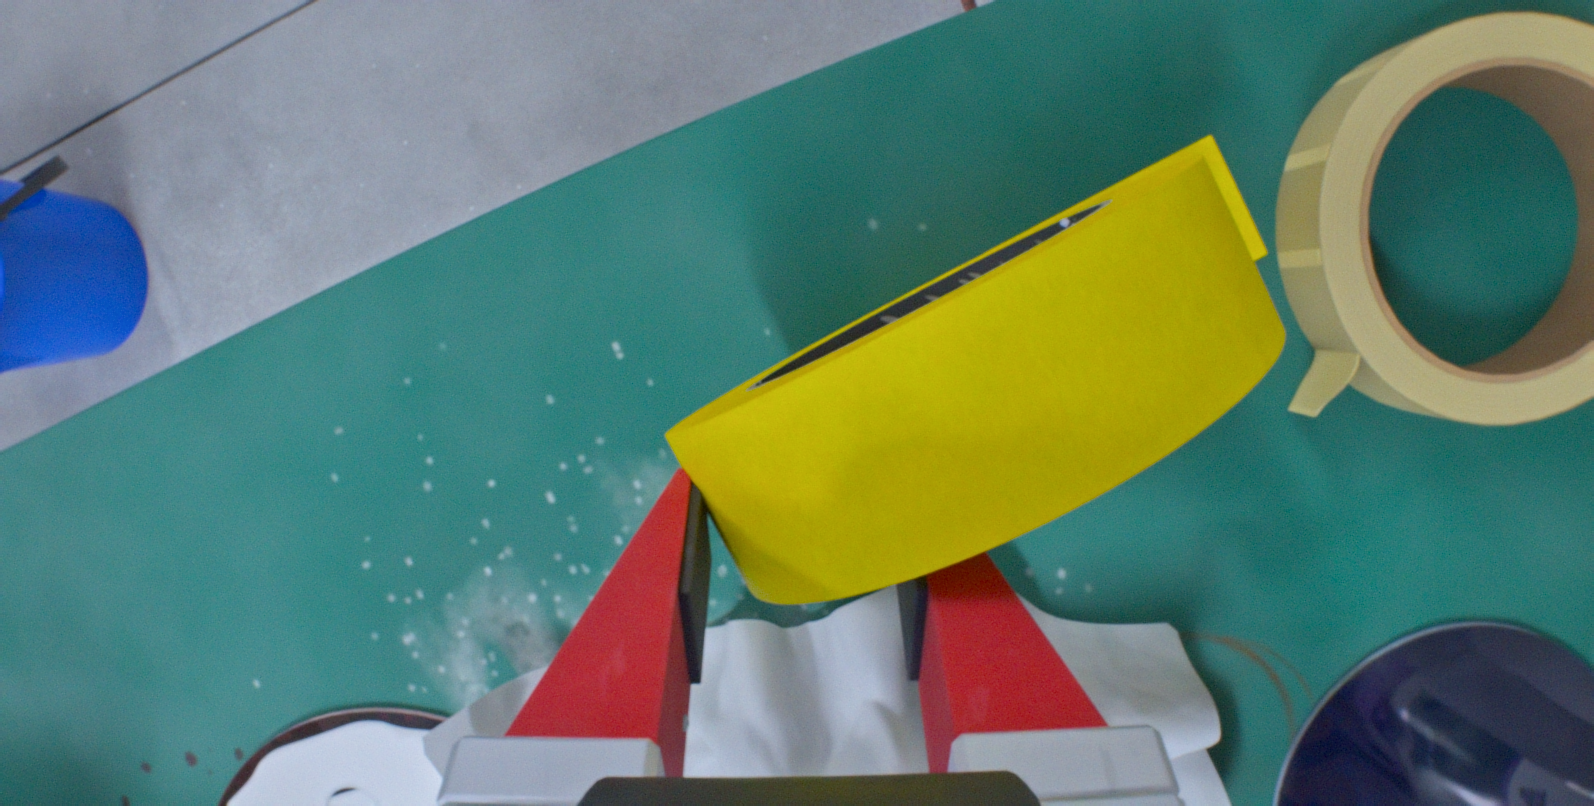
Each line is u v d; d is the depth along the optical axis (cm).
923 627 15.7
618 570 15.6
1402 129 23.3
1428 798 25.5
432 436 26.0
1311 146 22.3
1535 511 24.3
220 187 113.0
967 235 24.4
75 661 27.8
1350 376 22.0
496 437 25.9
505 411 25.8
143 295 114.5
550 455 25.9
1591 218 22.8
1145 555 25.2
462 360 25.7
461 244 25.3
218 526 26.8
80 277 102.3
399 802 27.3
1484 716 25.1
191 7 110.2
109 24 111.2
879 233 24.6
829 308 24.9
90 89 112.4
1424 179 23.4
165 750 28.0
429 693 27.0
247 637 27.3
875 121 24.2
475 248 25.3
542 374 25.6
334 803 27.4
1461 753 25.3
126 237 111.8
